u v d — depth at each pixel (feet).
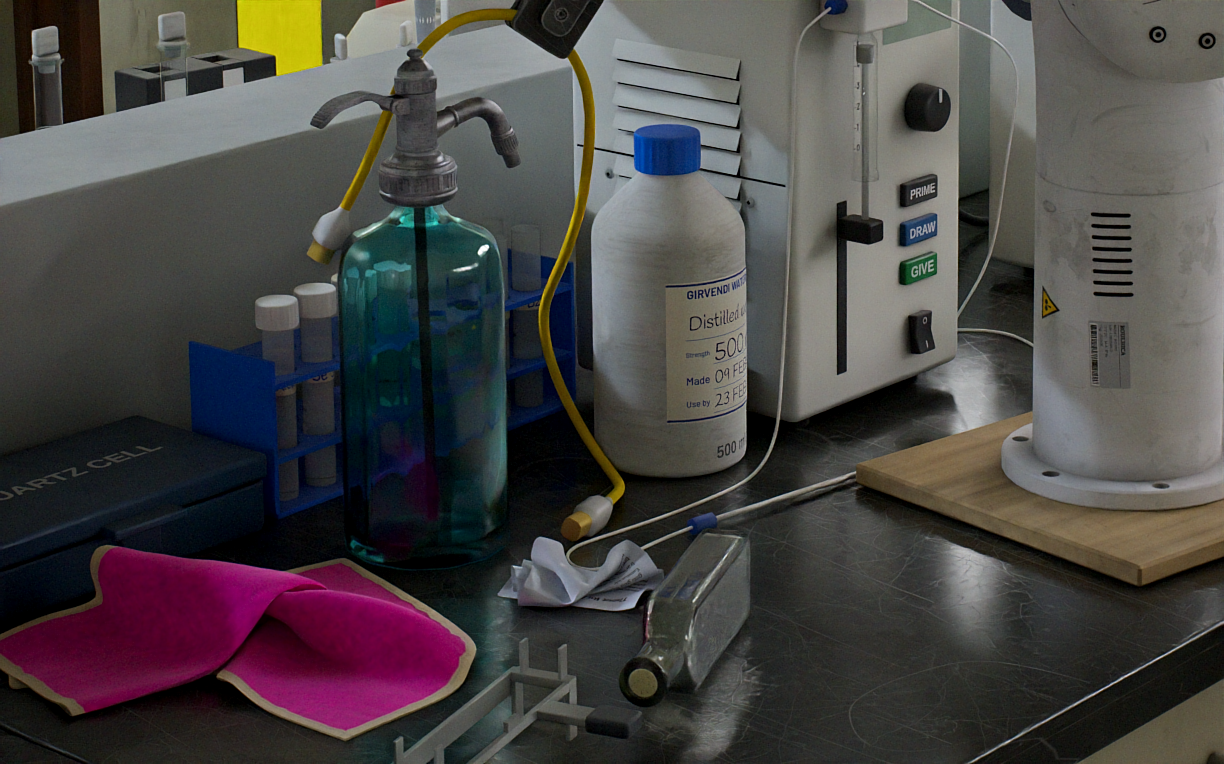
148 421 5.459
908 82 5.832
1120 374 5.255
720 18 5.669
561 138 6.309
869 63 5.626
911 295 5.916
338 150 5.860
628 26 5.815
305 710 4.593
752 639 4.840
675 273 5.459
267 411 5.334
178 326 5.620
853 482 5.511
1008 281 6.698
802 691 4.649
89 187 5.436
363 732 4.522
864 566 5.128
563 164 6.323
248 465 5.263
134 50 16.022
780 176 5.633
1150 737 4.962
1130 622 4.888
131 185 5.503
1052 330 5.319
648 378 5.499
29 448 5.403
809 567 5.126
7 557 4.909
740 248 5.536
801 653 4.786
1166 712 4.989
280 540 5.271
